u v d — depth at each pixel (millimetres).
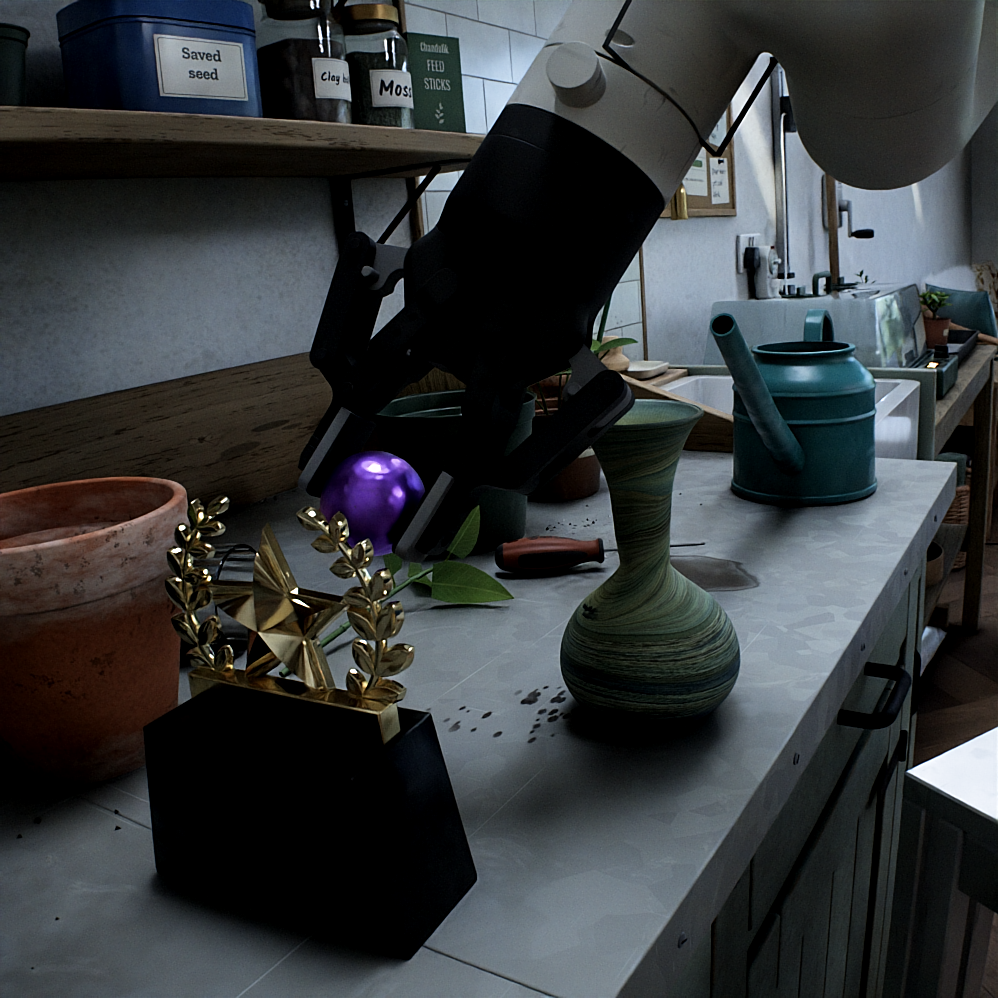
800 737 450
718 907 367
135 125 603
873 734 788
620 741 443
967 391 1869
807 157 2561
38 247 751
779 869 562
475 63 1217
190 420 869
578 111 337
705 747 431
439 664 543
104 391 817
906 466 886
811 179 2605
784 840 564
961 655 2448
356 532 370
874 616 582
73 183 771
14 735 422
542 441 354
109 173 755
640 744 439
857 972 915
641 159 343
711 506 809
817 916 709
